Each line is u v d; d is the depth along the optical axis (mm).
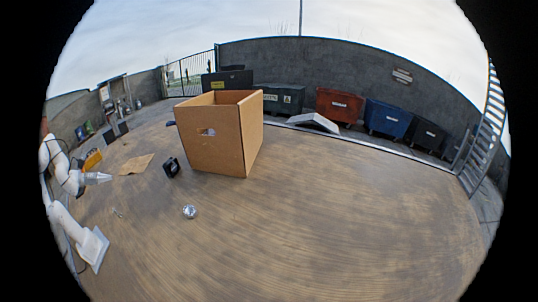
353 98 2102
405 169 684
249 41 3089
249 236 394
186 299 187
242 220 442
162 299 155
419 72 1802
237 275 284
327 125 1064
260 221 443
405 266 232
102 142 1908
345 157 785
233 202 504
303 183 604
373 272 258
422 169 677
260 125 767
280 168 687
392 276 223
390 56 2018
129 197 426
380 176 637
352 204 499
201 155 582
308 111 3360
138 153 736
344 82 2872
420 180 584
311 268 307
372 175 646
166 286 198
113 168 564
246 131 536
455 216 283
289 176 640
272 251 355
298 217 460
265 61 3294
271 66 3322
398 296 152
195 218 424
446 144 1491
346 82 2851
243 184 587
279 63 3206
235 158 560
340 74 2808
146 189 492
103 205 325
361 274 264
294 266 315
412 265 222
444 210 353
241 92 734
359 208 479
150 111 3872
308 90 3335
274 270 305
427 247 248
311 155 791
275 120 2697
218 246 353
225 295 228
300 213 474
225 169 606
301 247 366
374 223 412
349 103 2181
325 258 329
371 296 192
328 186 588
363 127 2715
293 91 2420
